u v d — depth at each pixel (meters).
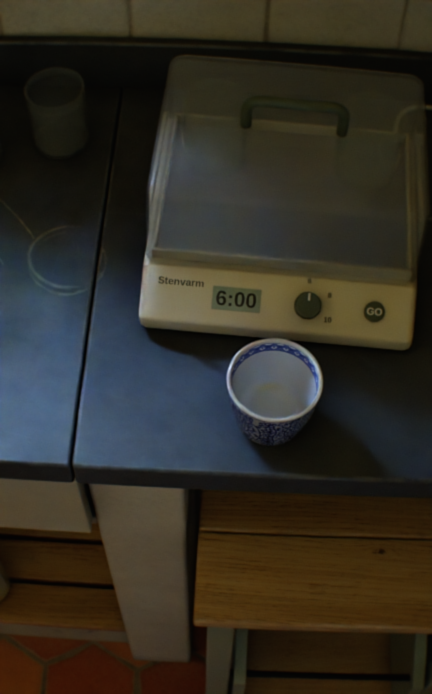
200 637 1.675
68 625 1.553
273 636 1.615
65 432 0.920
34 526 1.078
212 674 1.372
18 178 1.080
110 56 1.111
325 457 0.909
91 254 1.026
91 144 1.107
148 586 1.290
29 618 1.557
